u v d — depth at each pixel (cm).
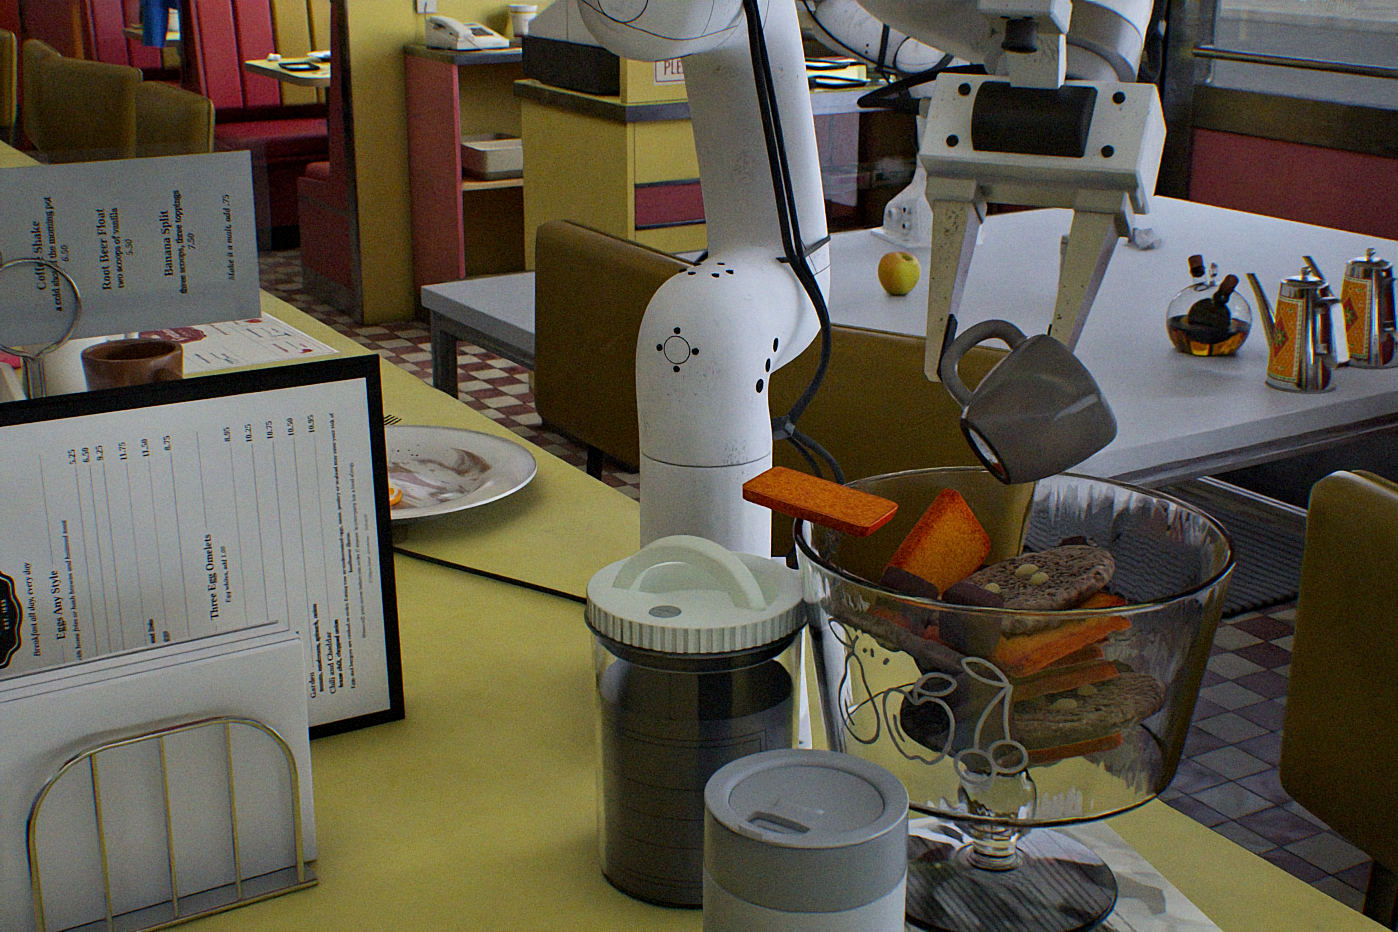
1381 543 143.9
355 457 114.0
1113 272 328.0
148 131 419.3
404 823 106.3
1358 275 264.2
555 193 484.2
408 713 120.1
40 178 113.3
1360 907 278.4
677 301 109.4
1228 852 103.1
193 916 96.4
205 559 110.6
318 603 114.7
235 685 96.4
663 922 96.3
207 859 98.1
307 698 115.6
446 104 590.2
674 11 104.6
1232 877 100.6
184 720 95.4
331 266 650.6
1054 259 338.8
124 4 899.9
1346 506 148.0
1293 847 295.4
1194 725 337.3
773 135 112.8
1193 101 450.1
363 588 116.0
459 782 111.1
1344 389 254.7
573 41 466.3
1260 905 97.9
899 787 84.1
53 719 91.7
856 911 80.7
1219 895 98.8
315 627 115.0
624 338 238.9
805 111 118.1
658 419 111.6
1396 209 406.0
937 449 191.4
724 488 111.9
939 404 190.6
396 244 629.8
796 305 115.4
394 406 188.3
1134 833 105.2
